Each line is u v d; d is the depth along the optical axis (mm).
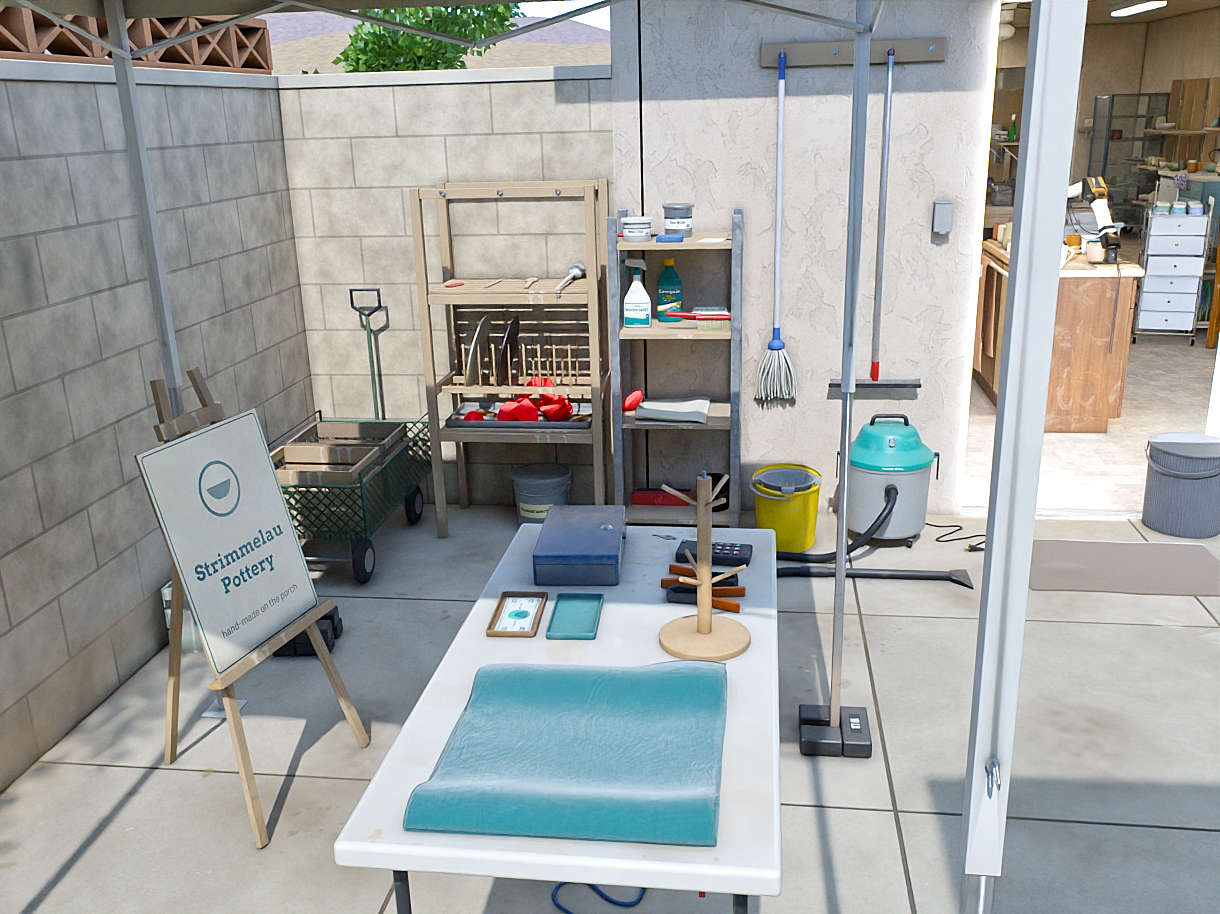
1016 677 948
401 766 1663
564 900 2445
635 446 4730
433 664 3507
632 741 1700
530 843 1480
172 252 3694
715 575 2270
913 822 2674
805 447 4628
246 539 2720
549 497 4520
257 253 4309
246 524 2727
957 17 4040
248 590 2701
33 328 3001
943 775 2856
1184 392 6417
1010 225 6166
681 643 1982
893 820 2683
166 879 2553
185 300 3781
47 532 3073
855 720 3020
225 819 2764
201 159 3874
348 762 2989
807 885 2469
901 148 4207
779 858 1441
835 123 4211
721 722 1740
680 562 2375
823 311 4440
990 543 923
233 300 4121
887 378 4425
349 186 4547
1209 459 4204
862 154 2529
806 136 4240
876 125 4193
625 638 2043
